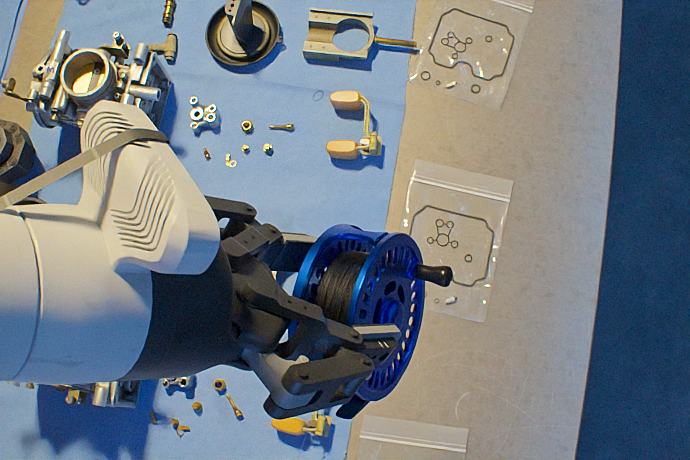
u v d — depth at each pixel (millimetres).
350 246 493
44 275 288
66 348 298
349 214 732
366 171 740
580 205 724
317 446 690
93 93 666
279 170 744
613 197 1640
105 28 787
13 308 277
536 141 739
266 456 691
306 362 369
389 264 470
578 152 735
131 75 694
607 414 1548
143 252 295
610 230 1626
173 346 335
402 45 755
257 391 704
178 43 778
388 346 431
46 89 676
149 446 697
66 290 293
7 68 784
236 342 361
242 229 455
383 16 773
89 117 325
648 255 1610
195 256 290
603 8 765
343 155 728
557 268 713
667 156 1653
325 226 730
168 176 301
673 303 1587
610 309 1592
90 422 704
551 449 680
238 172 745
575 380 691
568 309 705
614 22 761
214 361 360
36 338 288
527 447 681
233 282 391
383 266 464
